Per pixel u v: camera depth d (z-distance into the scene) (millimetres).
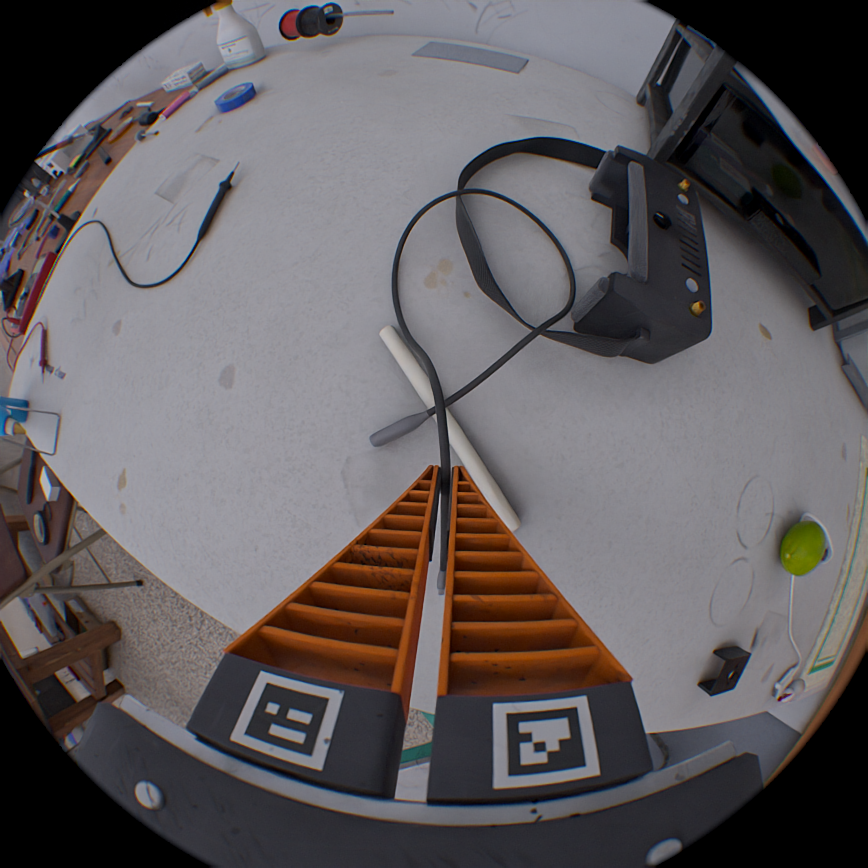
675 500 219
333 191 239
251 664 55
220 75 267
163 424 224
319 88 256
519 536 218
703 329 161
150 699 881
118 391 226
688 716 200
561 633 69
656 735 600
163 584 934
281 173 242
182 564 215
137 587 930
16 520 786
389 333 216
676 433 223
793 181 209
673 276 164
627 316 175
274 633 65
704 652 207
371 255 233
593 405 224
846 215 136
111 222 245
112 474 220
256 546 217
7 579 276
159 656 906
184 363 227
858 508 209
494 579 87
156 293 233
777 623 206
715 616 210
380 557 98
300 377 226
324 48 271
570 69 264
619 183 205
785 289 236
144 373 227
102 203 250
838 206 153
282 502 219
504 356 195
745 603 210
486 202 237
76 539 939
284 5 199
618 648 210
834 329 230
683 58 155
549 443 222
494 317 229
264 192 240
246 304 231
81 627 895
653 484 220
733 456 221
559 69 263
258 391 225
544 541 217
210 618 927
